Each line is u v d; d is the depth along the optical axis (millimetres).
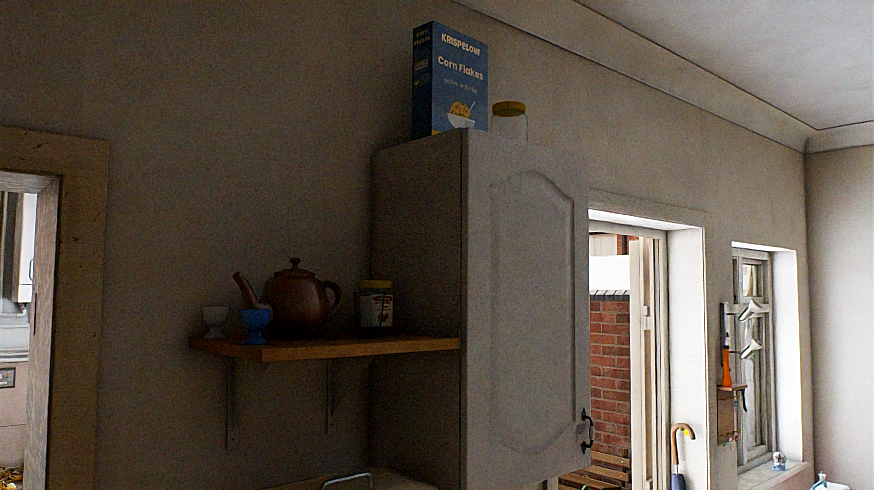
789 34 2043
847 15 1895
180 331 1126
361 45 1427
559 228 1363
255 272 1228
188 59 1161
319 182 1335
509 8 1756
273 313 1076
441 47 1378
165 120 1127
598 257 6003
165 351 1107
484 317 1194
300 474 1270
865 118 2996
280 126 1281
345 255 1370
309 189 1318
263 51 1263
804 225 3291
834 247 3209
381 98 1457
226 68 1209
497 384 1211
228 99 1209
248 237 1222
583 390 1391
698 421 2463
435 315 1230
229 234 1197
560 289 1355
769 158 3012
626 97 2171
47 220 1072
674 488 2460
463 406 1159
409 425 1274
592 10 1882
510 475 1220
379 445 1348
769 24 1970
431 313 1240
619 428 4117
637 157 2198
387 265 1361
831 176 3237
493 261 1225
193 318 1143
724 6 1852
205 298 1160
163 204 1118
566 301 1367
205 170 1172
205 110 1178
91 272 1019
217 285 1176
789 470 2956
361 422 1375
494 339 1214
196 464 1132
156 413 1091
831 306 3205
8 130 951
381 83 1460
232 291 1195
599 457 4081
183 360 1127
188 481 1121
